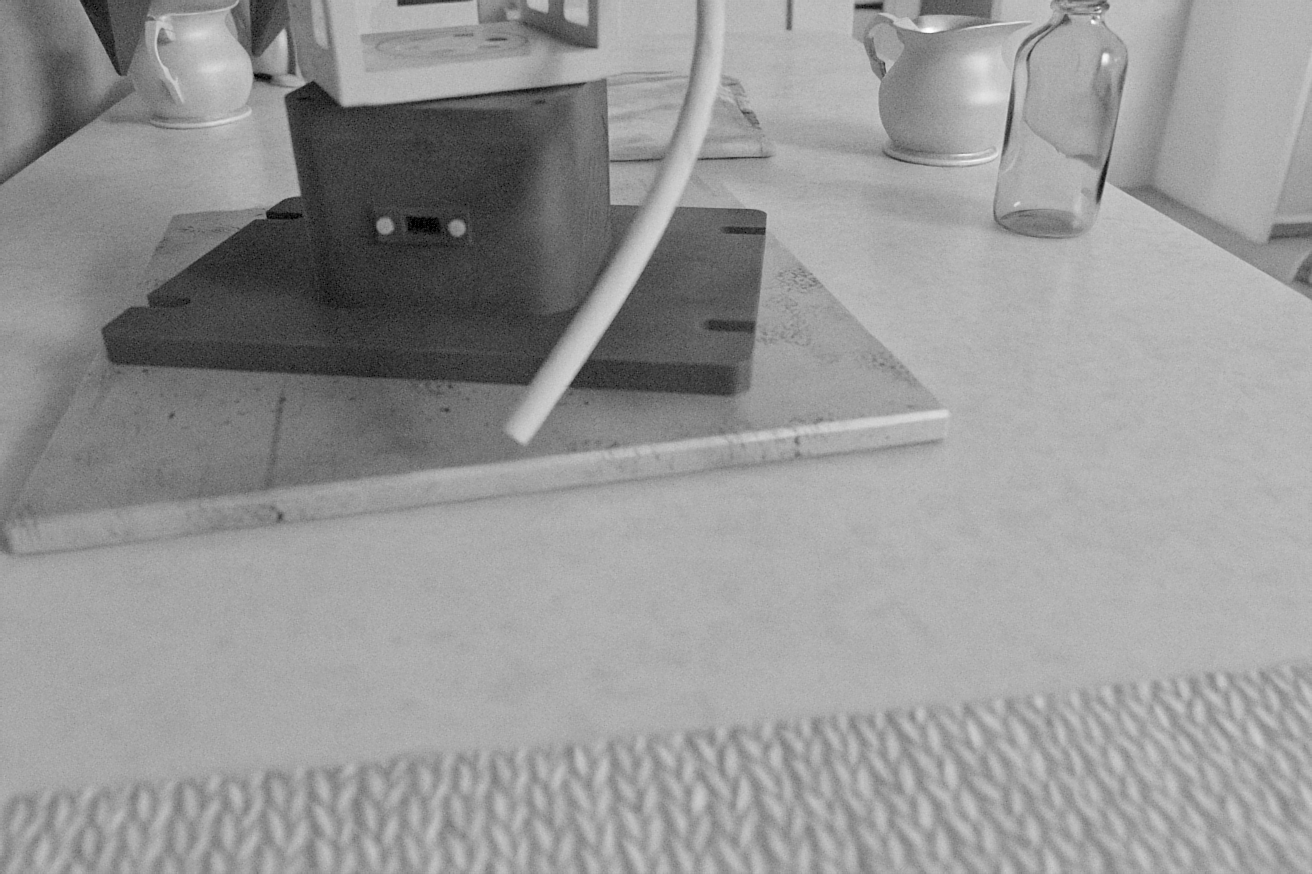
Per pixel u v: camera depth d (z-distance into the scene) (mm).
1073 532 233
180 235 386
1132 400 287
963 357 311
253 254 341
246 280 321
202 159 514
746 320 291
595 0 282
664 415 262
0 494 251
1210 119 2167
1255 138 2036
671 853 157
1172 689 186
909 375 280
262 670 197
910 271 373
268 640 204
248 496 233
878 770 171
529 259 286
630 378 272
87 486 236
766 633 205
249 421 262
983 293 354
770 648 201
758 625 207
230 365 286
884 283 363
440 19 1212
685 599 214
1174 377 299
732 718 185
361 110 271
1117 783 168
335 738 182
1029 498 245
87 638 205
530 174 275
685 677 194
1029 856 156
